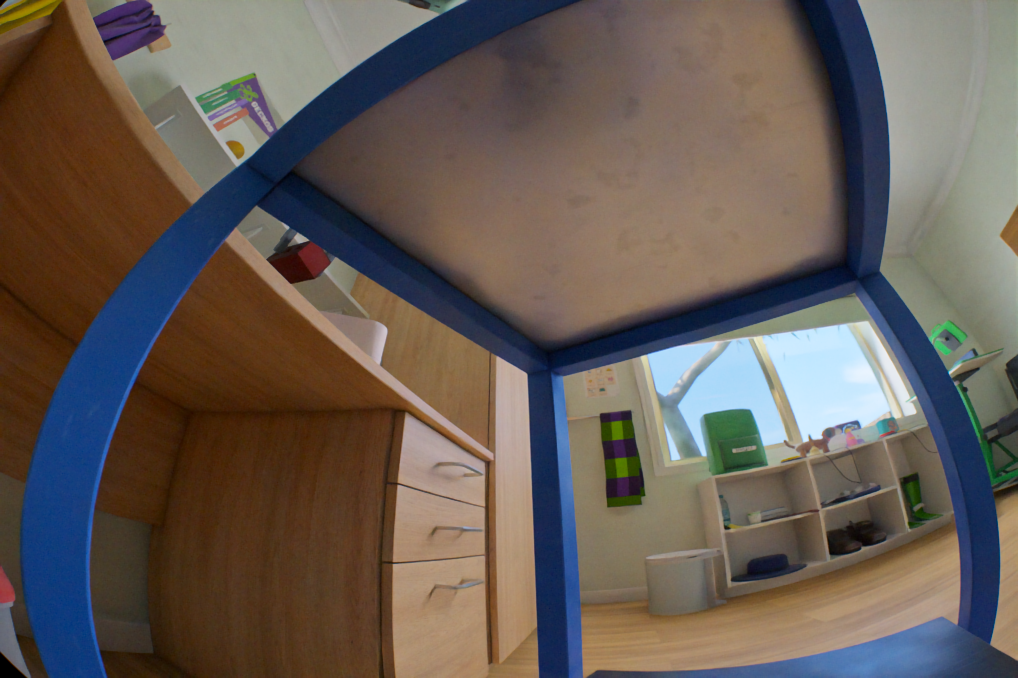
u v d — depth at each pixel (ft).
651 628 3.074
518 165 0.861
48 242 0.676
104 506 1.173
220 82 2.427
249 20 2.419
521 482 3.792
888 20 2.654
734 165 0.833
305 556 1.382
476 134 0.778
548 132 0.777
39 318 1.050
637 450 6.727
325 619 1.142
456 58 0.599
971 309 6.205
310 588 1.260
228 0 1.919
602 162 0.852
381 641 1.090
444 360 3.848
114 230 0.723
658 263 1.179
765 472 5.461
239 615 1.126
